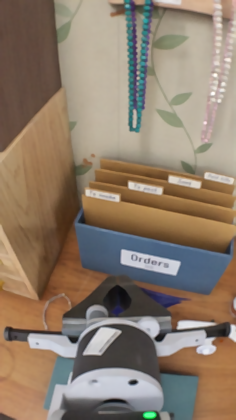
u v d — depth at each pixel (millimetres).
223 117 368
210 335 191
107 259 456
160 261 417
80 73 376
